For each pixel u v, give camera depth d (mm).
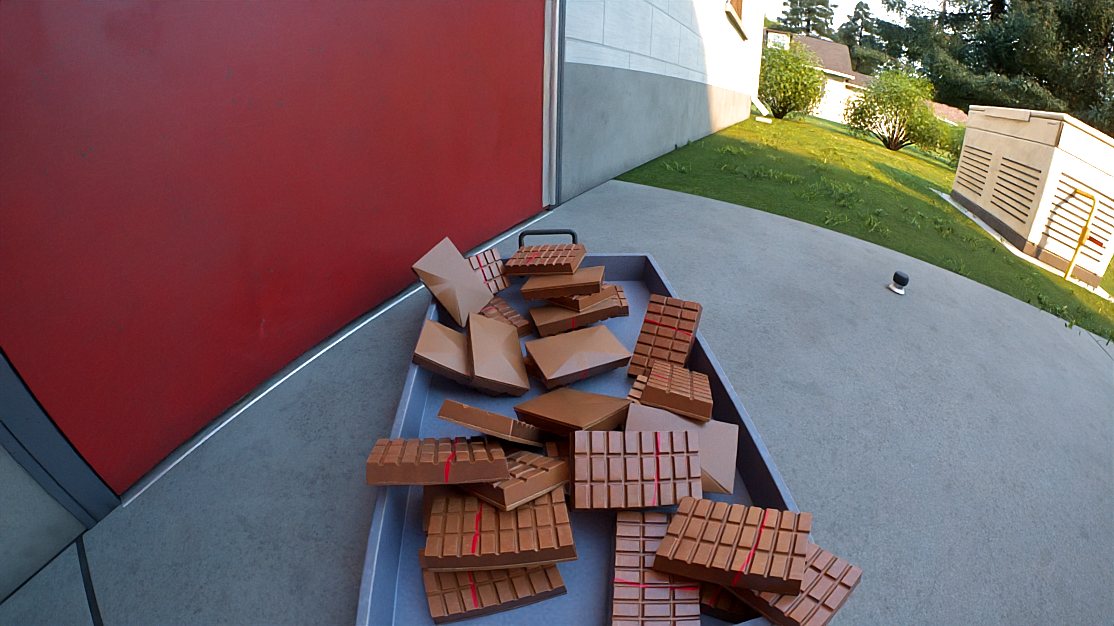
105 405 207
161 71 190
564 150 929
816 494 316
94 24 115
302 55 321
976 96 6753
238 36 244
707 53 1977
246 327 366
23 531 111
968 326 572
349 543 265
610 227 855
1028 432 328
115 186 188
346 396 410
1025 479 268
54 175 131
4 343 109
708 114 2346
